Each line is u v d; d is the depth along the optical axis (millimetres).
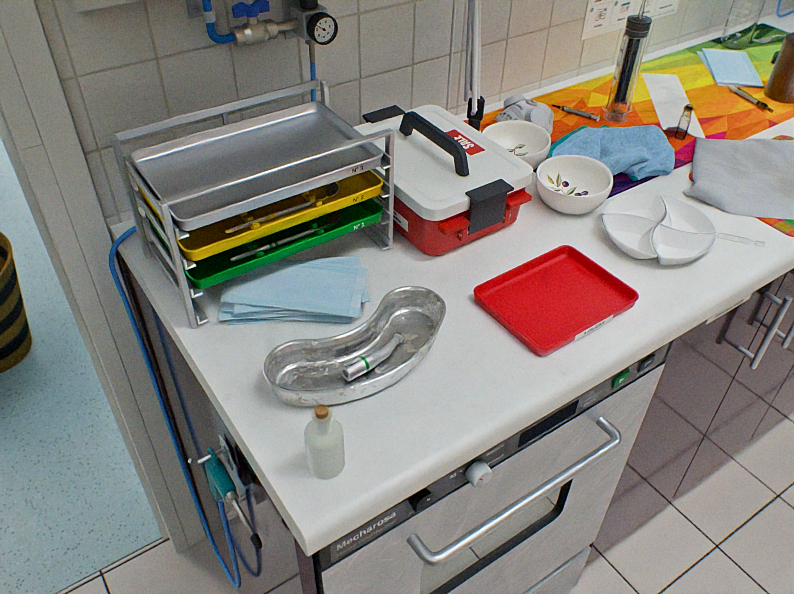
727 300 983
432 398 820
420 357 845
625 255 1029
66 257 1038
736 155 1218
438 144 1029
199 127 1055
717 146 1224
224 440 890
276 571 935
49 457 1813
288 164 839
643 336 904
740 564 1626
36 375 2022
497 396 824
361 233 1058
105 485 1754
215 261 908
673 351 1062
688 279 990
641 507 1491
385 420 795
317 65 1111
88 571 1587
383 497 730
